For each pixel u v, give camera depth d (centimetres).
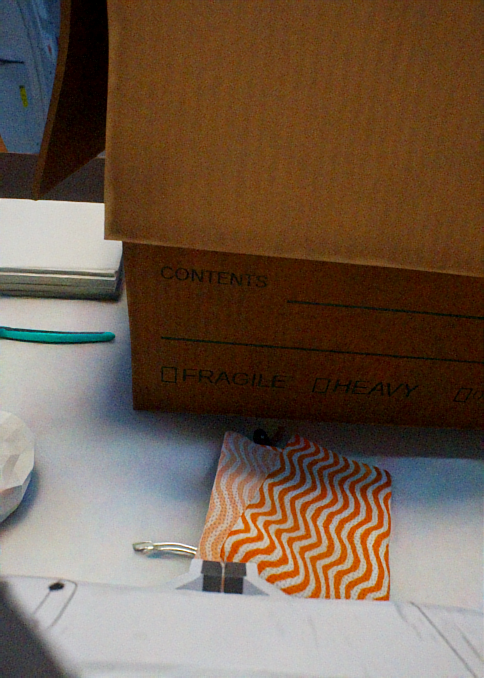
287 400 33.0
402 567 24.8
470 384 32.5
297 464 29.2
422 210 19.1
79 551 23.5
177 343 29.3
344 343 29.6
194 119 17.3
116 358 38.5
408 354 30.4
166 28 16.2
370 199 18.8
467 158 18.5
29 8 373.2
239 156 17.9
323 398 33.0
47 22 406.2
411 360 30.7
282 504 25.7
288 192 18.5
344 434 33.8
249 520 22.1
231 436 29.3
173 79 16.8
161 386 31.8
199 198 18.3
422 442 34.0
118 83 16.7
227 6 16.1
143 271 25.7
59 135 22.6
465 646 11.6
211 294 26.8
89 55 22.1
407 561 25.2
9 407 31.9
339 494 27.8
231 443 28.6
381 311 28.0
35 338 38.8
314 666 10.0
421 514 28.2
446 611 13.0
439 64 17.3
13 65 339.4
